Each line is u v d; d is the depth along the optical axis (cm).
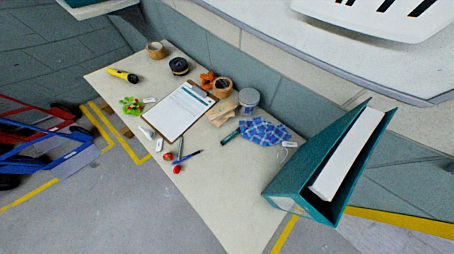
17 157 143.7
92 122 177.5
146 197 137.6
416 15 19.0
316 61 32.8
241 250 40.5
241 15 39.0
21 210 137.7
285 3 30.3
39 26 139.9
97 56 171.3
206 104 63.8
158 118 60.7
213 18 49.6
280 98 52.1
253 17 36.9
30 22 136.9
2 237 130.3
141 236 124.2
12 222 134.2
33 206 138.4
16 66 145.6
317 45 31.0
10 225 133.4
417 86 26.1
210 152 53.9
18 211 137.5
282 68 42.9
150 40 113.4
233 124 59.4
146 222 128.5
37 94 162.3
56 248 124.4
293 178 27.8
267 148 54.3
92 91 188.1
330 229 124.8
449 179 35.2
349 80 30.9
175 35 77.8
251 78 56.1
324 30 28.6
